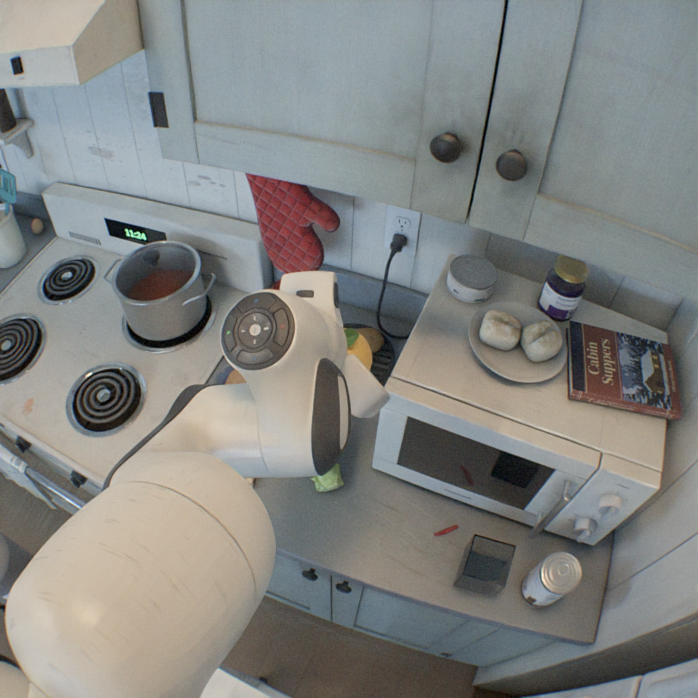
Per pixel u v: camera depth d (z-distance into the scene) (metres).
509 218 0.586
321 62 0.530
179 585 0.197
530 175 0.534
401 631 1.299
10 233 1.272
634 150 0.465
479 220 0.605
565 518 0.826
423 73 0.500
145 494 0.237
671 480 0.726
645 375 0.773
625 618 0.680
